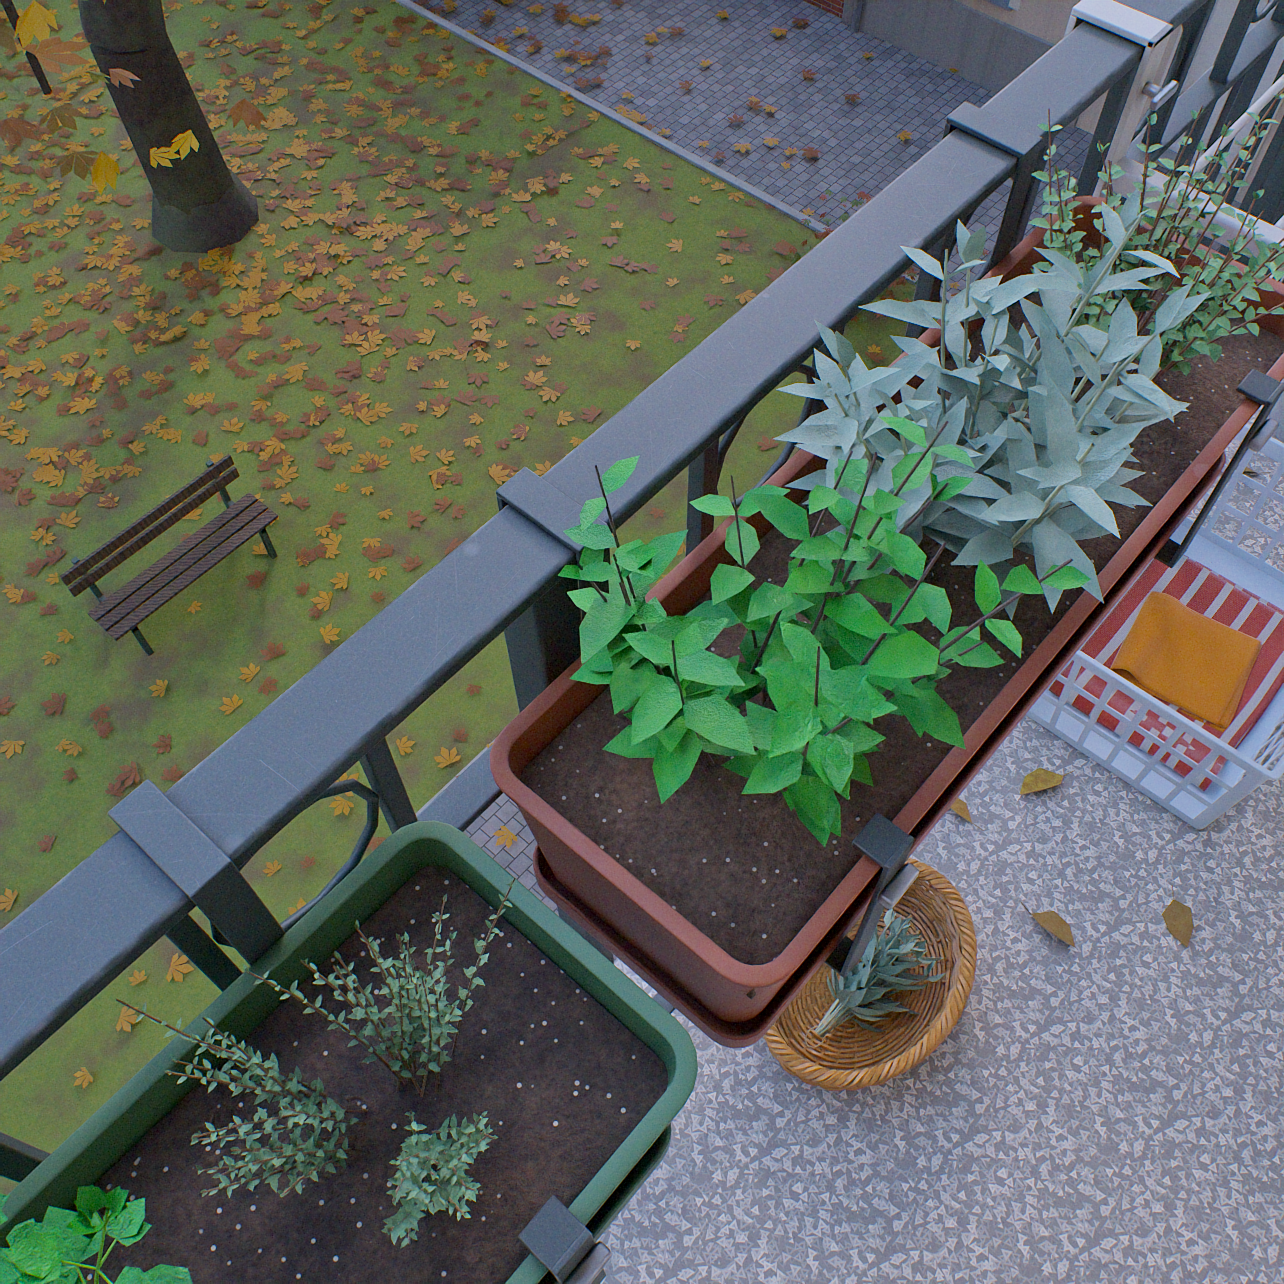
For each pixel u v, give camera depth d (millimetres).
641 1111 522
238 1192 506
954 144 709
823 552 535
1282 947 1578
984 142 710
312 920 542
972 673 637
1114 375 573
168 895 469
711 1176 1437
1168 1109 1473
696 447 591
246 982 527
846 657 577
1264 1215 1411
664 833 590
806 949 533
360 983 552
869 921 608
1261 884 1624
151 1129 520
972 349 758
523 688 661
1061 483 493
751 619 543
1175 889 1621
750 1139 1458
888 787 602
